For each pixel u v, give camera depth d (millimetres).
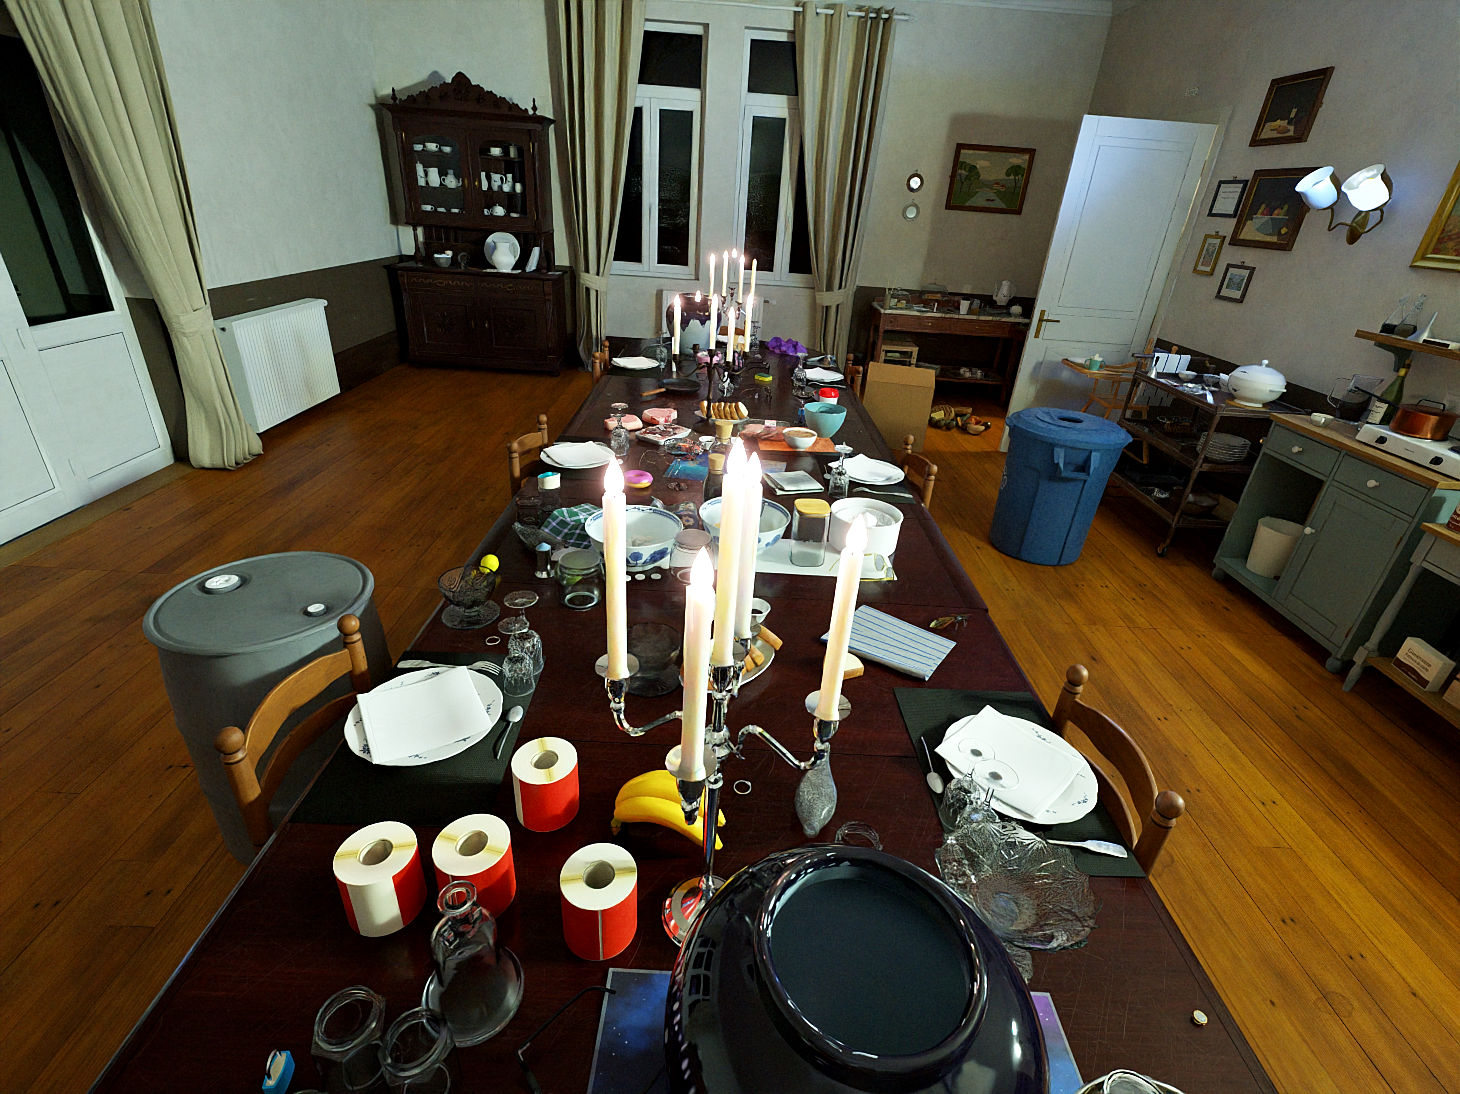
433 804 1117
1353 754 2516
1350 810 2268
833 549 2034
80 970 1574
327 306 5436
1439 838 2186
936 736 1339
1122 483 4290
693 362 4146
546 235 6515
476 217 6138
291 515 3672
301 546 3382
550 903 980
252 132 4484
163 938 1650
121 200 3370
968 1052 549
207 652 1476
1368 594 2811
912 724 1365
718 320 4203
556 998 866
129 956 1608
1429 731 2664
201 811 1977
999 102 6064
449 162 6249
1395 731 2650
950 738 1293
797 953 817
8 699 2324
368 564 3270
